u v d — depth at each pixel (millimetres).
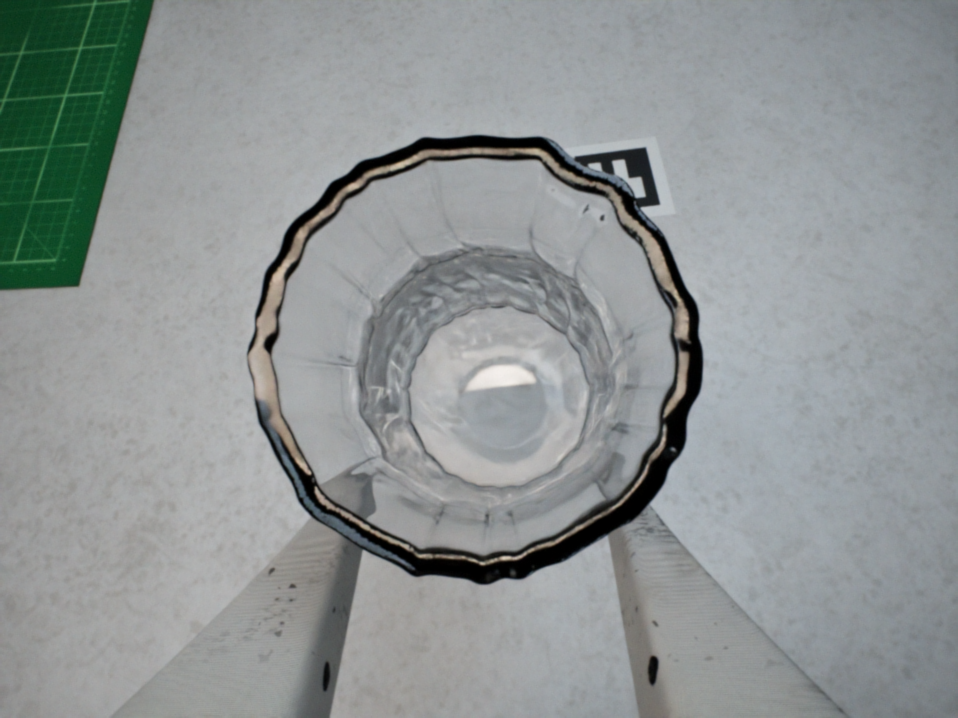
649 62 557
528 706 381
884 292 462
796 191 499
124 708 126
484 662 392
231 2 625
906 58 539
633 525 174
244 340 486
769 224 490
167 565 428
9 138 578
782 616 389
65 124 579
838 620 386
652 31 570
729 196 501
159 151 562
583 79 556
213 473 449
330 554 164
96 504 447
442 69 572
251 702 127
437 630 401
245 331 489
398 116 556
